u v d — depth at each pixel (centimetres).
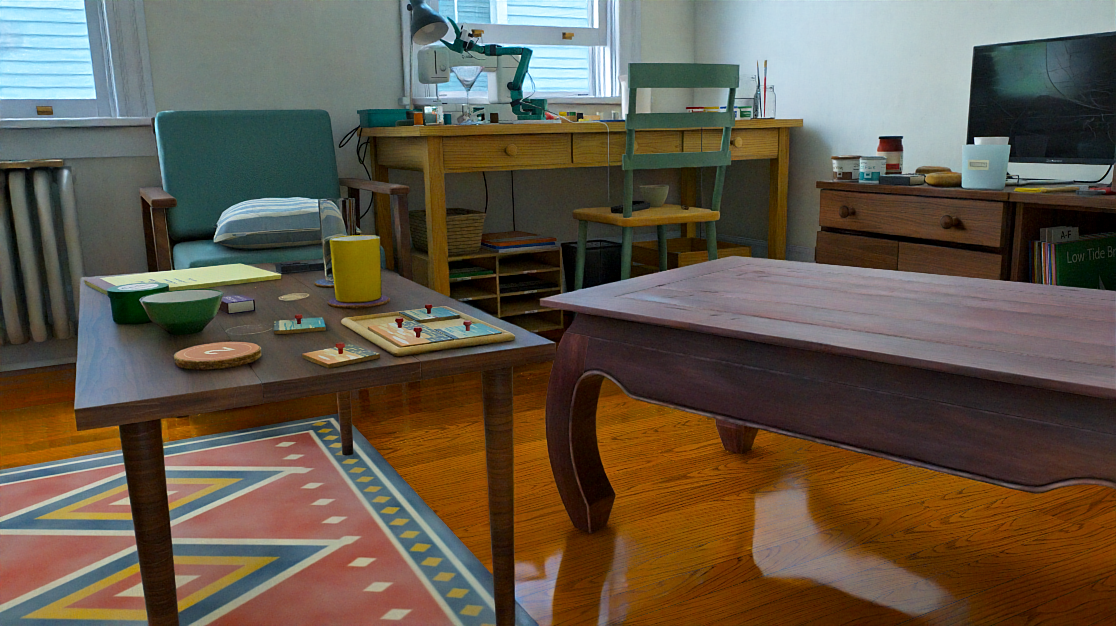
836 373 122.5
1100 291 149.9
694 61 387.9
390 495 178.3
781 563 148.3
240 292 155.5
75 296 269.2
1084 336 119.5
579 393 153.7
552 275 326.7
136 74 286.1
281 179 281.9
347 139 323.2
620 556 151.9
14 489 185.6
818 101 325.4
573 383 153.4
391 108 328.9
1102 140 219.7
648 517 166.8
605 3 367.9
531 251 313.8
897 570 145.2
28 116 279.6
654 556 151.6
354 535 161.0
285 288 158.9
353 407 237.4
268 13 303.2
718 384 134.0
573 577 145.2
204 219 270.6
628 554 152.5
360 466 194.2
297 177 284.2
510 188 357.3
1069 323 127.2
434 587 142.1
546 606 136.5
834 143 320.9
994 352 112.3
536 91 371.1
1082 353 111.0
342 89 319.3
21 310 278.4
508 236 327.7
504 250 310.0
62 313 268.2
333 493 180.0
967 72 269.5
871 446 118.0
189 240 273.8
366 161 327.9
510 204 358.6
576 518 161.6
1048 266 212.5
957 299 145.9
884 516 165.1
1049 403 105.0
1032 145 236.1
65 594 142.4
